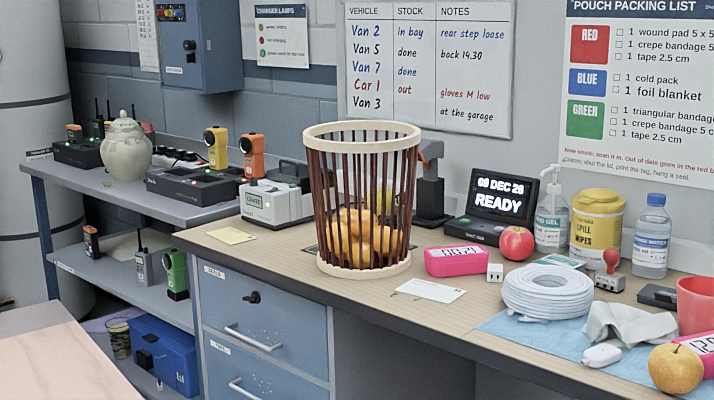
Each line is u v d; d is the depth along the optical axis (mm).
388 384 1771
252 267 1662
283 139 2479
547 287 1350
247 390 1871
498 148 1857
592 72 1637
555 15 1673
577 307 1322
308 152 1536
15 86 2879
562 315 1320
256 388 1840
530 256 1670
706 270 1520
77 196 3211
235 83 2528
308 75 2329
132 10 2951
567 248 1716
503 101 1808
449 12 1860
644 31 1538
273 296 1707
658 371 1073
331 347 1601
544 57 1715
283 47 2357
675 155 1549
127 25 3007
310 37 2286
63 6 3348
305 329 1651
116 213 3416
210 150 2353
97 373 2006
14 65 2860
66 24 3365
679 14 1481
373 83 2088
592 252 1564
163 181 2213
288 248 1755
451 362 1967
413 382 1849
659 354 1081
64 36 3403
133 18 2959
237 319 1831
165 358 2461
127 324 2713
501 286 1504
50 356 2105
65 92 3094
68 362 2069
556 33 1681
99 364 2056
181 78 2525
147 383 2522
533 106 1763
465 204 1916
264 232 1876
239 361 1867
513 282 1374
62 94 3067
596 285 1484
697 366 1061
